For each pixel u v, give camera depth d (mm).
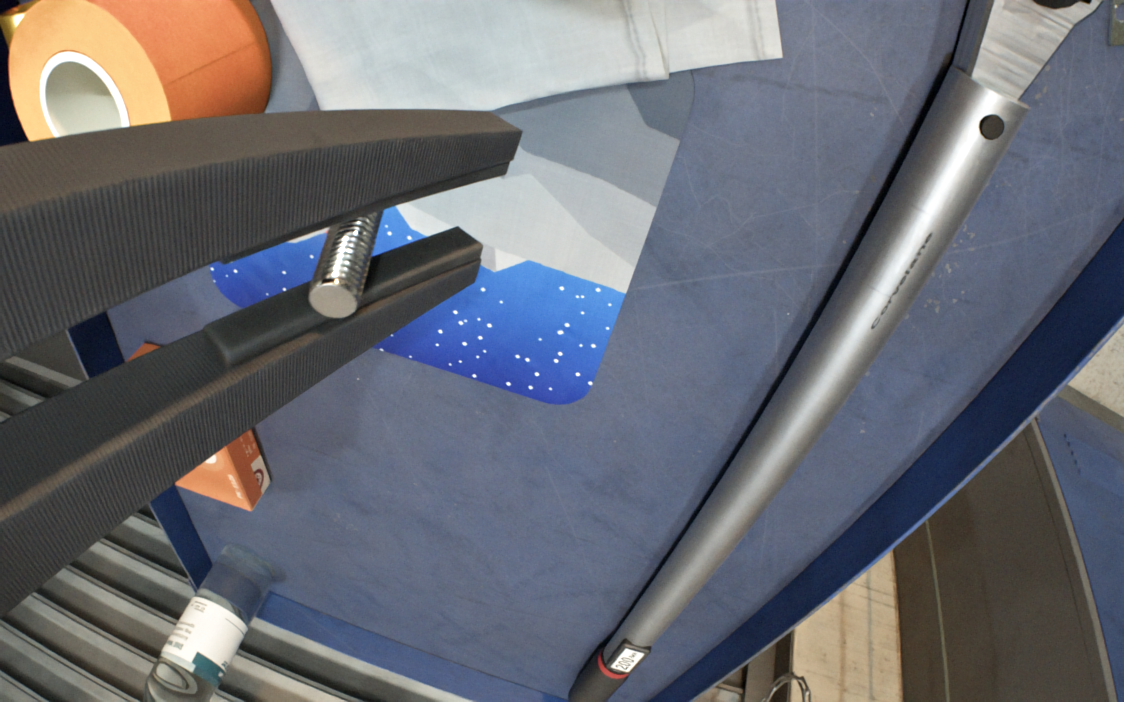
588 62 181
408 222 259
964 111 136
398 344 317
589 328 274
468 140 51
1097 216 157
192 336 51
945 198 154
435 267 63
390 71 203
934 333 219
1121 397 952
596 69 181
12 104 234
